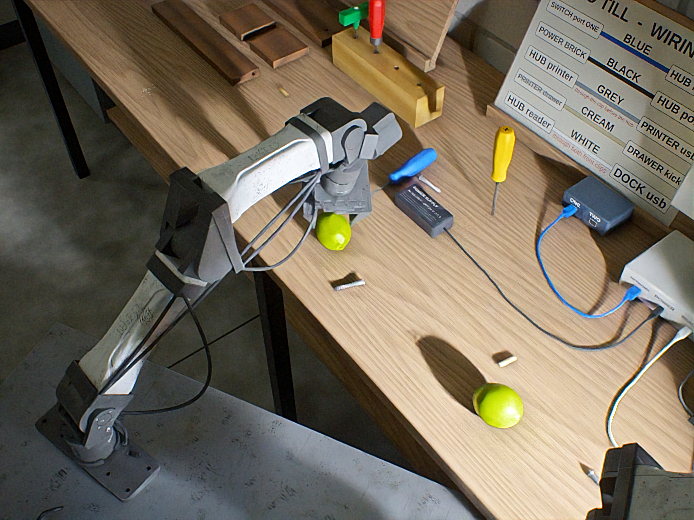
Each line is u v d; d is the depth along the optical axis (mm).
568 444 1058
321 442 1116
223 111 1546
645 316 1201
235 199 957
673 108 1250
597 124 1356
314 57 1667
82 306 2303
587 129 1372
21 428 1135
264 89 1593
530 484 1020
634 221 1328
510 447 1055
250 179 967
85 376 1002
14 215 2558
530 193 1384
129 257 2431
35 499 1062
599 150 1362
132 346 997
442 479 1722
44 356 1218
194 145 1478
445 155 1453
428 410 1094
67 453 1097
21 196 2617
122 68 1646
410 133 1497
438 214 1309
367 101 1564
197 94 1584
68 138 2536
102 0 1828
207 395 1169
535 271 1263
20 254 2443
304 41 1708
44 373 1198
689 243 1234
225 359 2175
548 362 1146
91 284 2359
